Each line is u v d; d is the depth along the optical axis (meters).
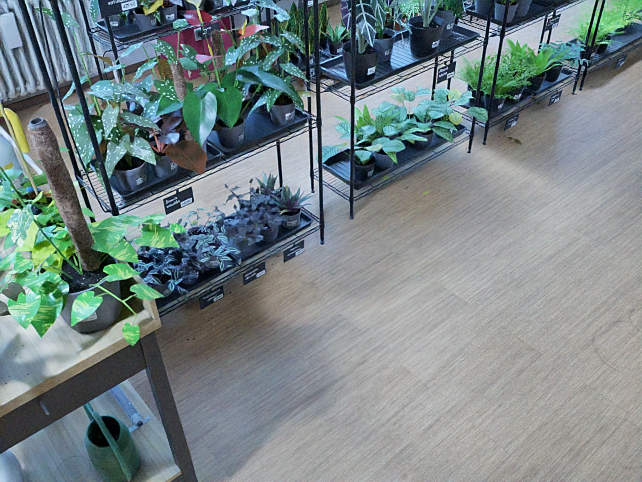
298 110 2.586
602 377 2.370
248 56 4.686
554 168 3.448
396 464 2.119
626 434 2.183
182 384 2.396
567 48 3.903
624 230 3.028
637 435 2.179
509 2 3.129
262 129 2.522
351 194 3.051
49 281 1.329
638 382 2.349
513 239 2.998
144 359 1.535
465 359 2.453
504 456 2.131
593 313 2.620
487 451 2.147
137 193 2.183
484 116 3.282
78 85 1.838
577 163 3.480
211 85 2.293
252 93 2.553
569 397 2.306
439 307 2.669
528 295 2.710
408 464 2.117
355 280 2.810
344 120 3.223
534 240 2.988
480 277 2.804
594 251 2.917
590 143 3.635
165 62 2.302
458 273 2.827
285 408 2.301
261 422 2.258
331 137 3.761
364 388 2.360
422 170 3.467
